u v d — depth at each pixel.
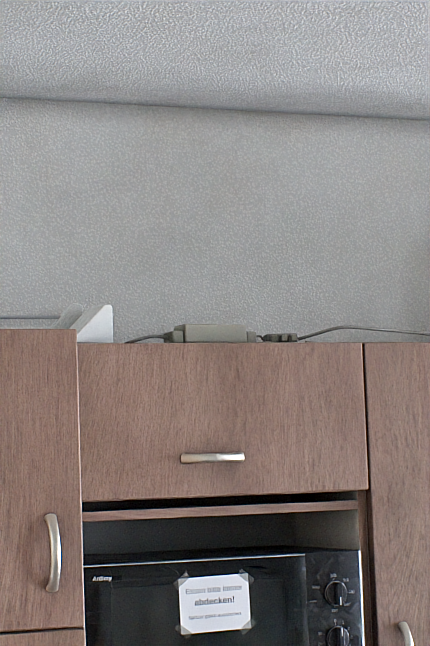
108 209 3.025
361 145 3.234
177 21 2.521
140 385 2.650
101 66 2.776
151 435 2.647
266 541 3.050
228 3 2.435
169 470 2.652
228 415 2.700
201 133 3.111
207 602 2.607
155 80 2.886
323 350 2.777
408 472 2.809
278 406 2.735
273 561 2.656
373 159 3.240
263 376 2.731
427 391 2.840
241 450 2.701
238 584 2.629
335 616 2.692
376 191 3.234
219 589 2.617
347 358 2.791
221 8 2.460
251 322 3.104
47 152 2.995
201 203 3.095
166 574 2.589
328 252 3.180
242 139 3.141
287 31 2.600
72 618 2.321
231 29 2.577
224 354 2.710
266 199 3.145
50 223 2.982
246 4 2.444
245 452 2.703
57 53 2.682
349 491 2.822
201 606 2.603
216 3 2.433
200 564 2.611
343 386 2.783
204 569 2.612
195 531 3.002
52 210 2.986
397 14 2.526
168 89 2.956
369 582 2.781
